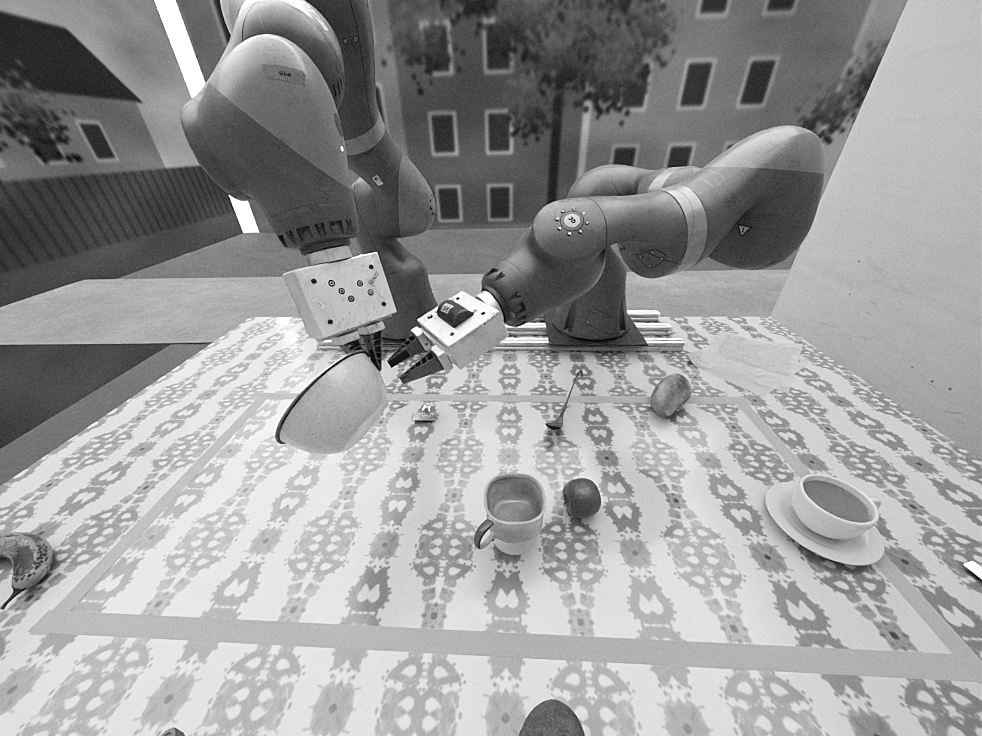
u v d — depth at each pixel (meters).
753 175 0.530
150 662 0.449
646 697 0.410
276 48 0.353
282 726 0.397
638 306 3.232
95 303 3.605
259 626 0.480
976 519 0.588
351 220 0.439
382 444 0.766
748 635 0.459
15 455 1.830
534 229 0.486
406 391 0.927
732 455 0.717
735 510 0.612
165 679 0.434
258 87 0.351
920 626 0.463
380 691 0.420
